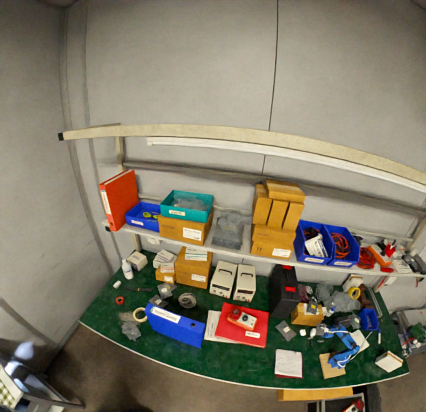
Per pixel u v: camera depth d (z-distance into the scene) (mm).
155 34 715
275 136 441
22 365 670
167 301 1118
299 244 857
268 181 856
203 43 701
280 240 806
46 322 1068
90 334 1400
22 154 834
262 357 776
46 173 1062
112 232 1627
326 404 665
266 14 543
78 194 1427
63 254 1312
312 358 720
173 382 1115
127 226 1069
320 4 423
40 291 1051
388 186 749
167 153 1074
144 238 1527
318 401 733
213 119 902
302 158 454
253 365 739
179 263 1145
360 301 978
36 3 412
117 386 1006
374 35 398
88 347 1271
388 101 546
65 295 1323
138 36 734
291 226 785
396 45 364
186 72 803
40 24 550
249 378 675
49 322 1100
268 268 1312
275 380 647
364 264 736
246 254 893
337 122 713
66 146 1194
